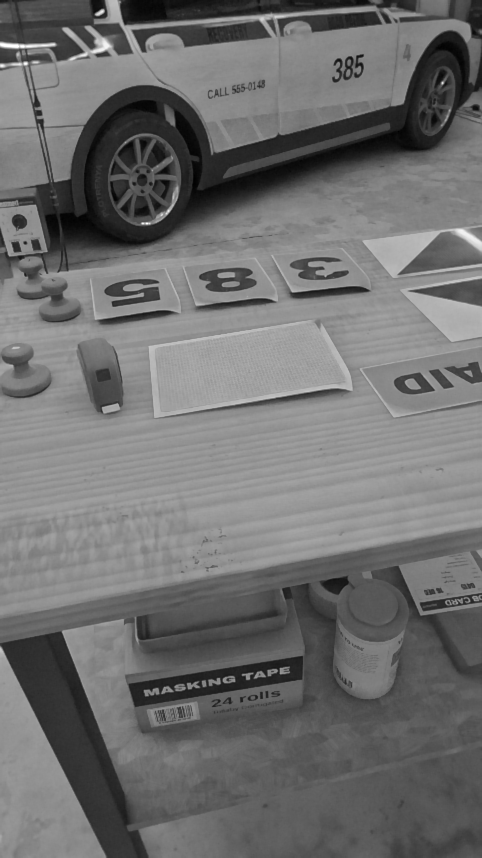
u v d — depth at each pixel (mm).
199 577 512
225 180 3663
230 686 915
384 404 693
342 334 827
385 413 681
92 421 693
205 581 513
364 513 561
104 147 3036
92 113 2902
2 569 527
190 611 931
